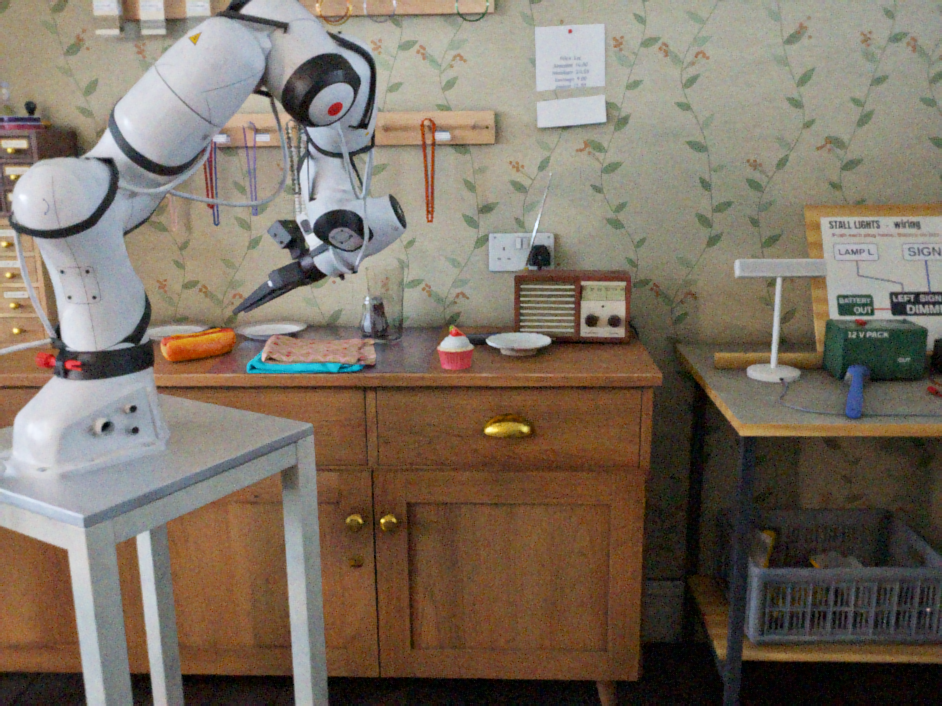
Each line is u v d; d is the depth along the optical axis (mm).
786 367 1757
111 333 1168
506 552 1731
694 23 1892
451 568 1744
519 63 1926
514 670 1782
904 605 1783
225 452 1195
